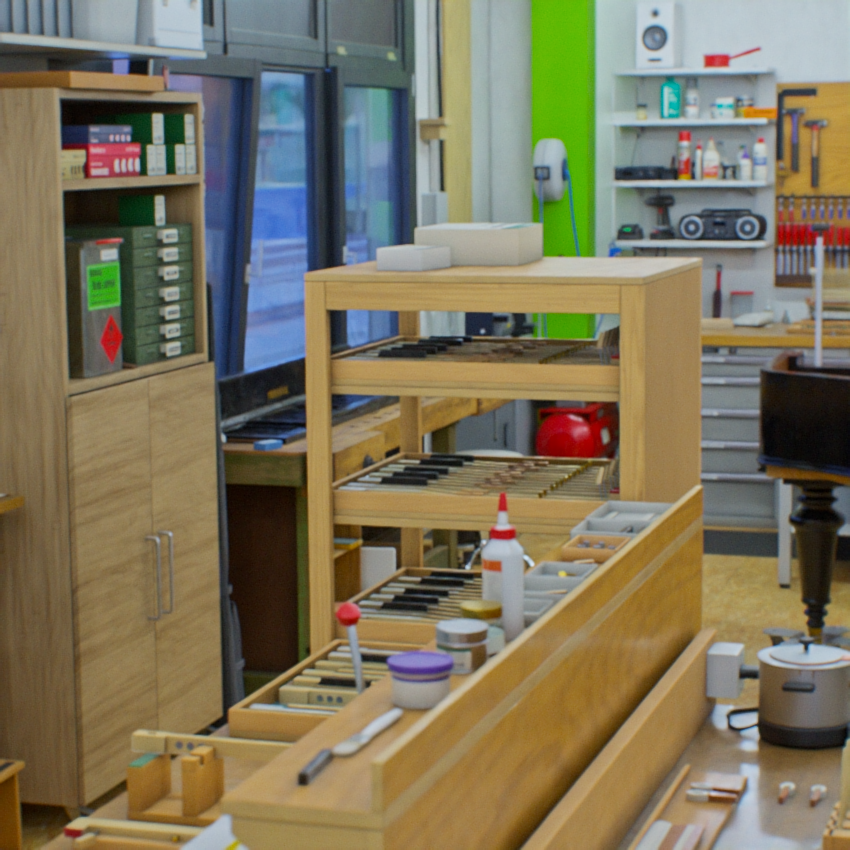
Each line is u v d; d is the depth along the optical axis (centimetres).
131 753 580.3
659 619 331.6
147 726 589.6
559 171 1024.8
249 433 682.0
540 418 1002.1
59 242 535.9
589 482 402.9
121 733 573.9
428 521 385.4
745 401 986.1
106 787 566.2
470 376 380.1
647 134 1056.2
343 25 882.7
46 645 551.9
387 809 206.2
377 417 732.6
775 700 334.5
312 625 392.3
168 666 601.7
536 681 259.6
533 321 1065.7
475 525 382.8
